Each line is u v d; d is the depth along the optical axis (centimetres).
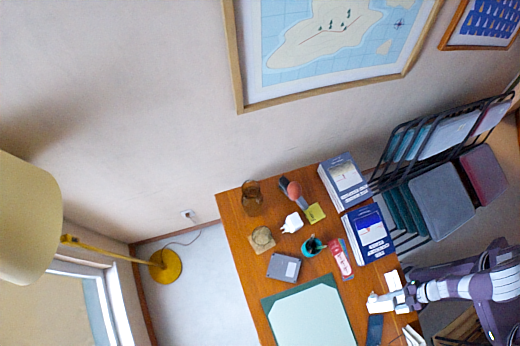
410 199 117.8
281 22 52.1
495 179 107.9
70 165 72.8
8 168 40.3
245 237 105.6
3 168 38.5
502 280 30.1
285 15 50.5
